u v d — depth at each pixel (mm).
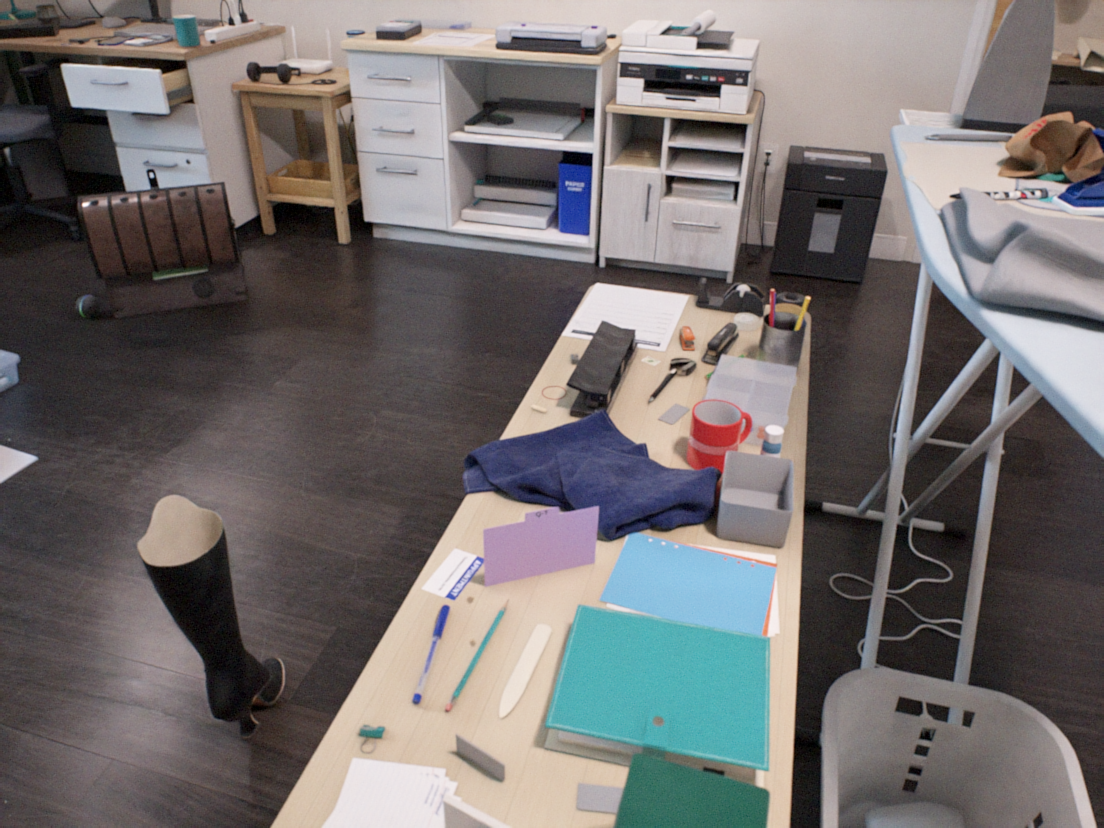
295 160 3524
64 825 1289
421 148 3126
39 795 1331
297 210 3704
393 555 1825
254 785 1355
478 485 1296
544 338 2696
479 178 3476
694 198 3000
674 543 1192
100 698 1494
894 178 3155
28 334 2679
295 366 2522
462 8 3267
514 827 832
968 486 2059
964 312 850
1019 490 2048
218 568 1192
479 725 934
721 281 3100
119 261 2594
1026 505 1998
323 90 3020
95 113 3982
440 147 3103
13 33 3115
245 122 3195
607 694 923
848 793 1319
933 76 2941
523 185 3393
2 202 3769
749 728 887
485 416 2302
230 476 2057
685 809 719
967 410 2359
